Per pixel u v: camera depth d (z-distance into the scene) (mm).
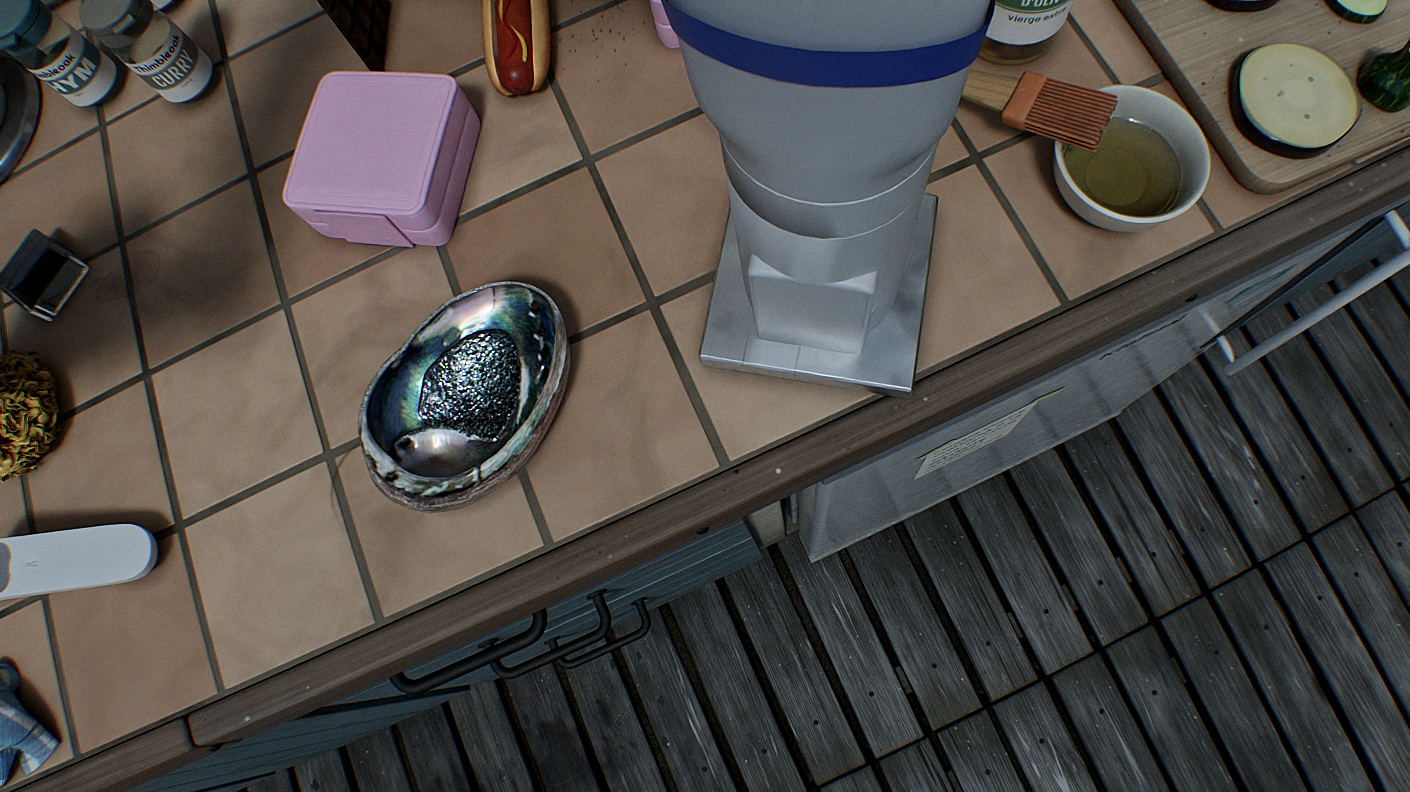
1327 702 1207
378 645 479
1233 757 1203
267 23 615
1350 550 1263
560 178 550
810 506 791
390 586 489
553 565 482
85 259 577
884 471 670
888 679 1290
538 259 535
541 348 505
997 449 933
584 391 509
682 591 1219
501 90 550
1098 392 857
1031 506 1336
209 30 620
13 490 532
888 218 342
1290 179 482
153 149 595
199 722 477
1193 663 1246
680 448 494
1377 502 1278
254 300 550
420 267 543
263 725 500
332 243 555
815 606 1330
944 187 521
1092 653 1282
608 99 562
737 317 492
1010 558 1320
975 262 506
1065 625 1284
